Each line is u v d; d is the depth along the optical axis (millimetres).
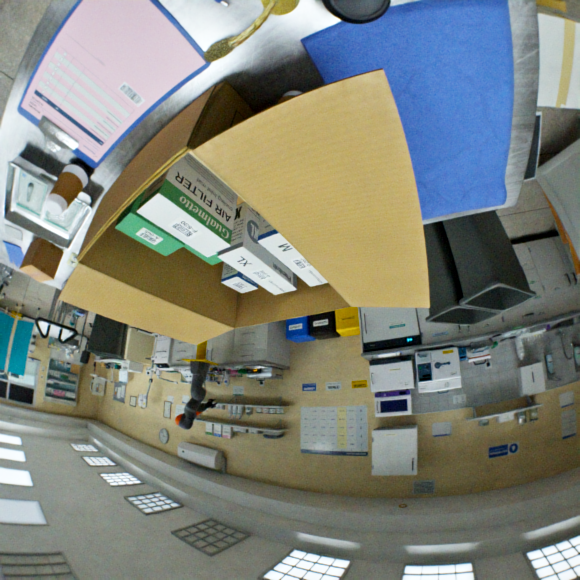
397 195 208
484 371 2056
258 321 681
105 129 298
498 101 225
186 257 603
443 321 1397
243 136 173
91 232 331
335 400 2815
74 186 345
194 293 610
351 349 2931
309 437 2804
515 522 1035
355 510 1900
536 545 703
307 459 2712
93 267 386
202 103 228
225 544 1720
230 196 423
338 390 2840
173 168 308
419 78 236
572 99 242
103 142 321
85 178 369
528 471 1409
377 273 371
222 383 3755
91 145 319
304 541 1736
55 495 1617
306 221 280
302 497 2351
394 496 2068
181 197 318
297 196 239
